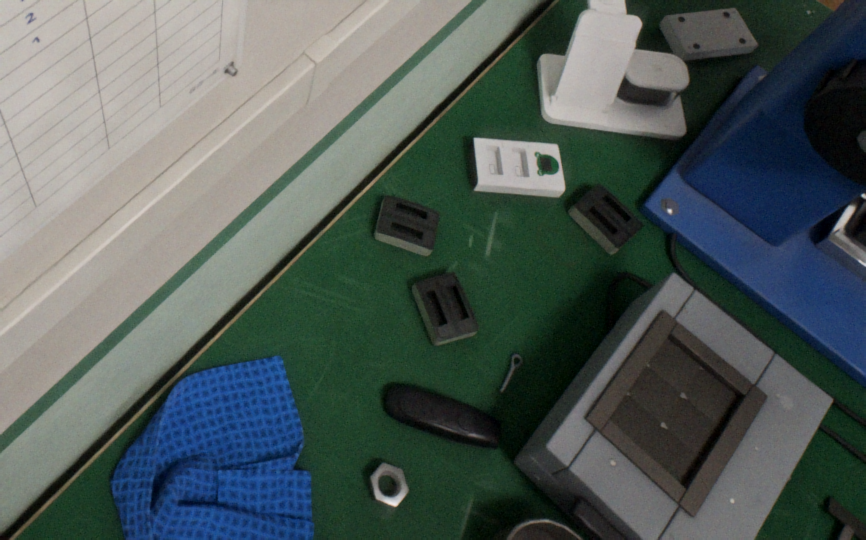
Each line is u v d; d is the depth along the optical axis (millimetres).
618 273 888
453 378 825
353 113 731
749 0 1098
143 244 503
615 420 719
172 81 405
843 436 803
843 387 828
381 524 754
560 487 726
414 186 940
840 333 840
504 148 944
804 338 849
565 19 1075
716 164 881
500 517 759
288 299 866
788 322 853
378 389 818
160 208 484
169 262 609
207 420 796
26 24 287
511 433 798
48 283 444
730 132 848
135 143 419
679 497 679
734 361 743
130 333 654
